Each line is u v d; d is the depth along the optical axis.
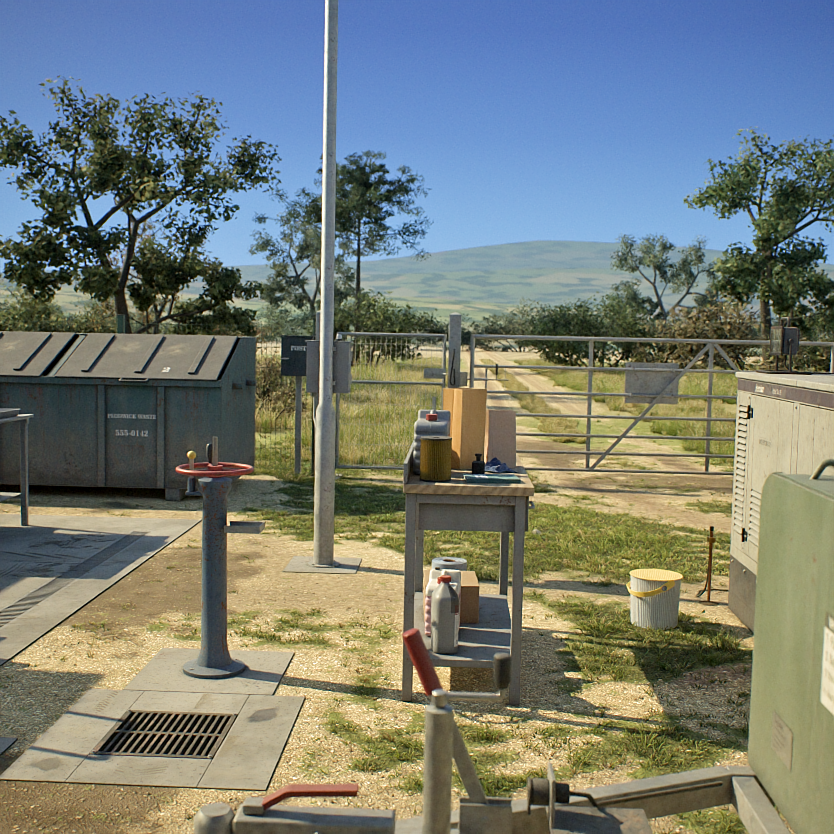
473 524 4.106
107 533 7.352
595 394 10.349
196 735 3.733
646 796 2.248
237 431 9.438
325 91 6.281
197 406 8.771
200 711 3.968
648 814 2.272
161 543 7.050
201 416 8.776
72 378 8.755
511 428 4.607
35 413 8.831
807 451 4.421
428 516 4.111
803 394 4.486
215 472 4.245
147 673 4.389
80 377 8.740
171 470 8.821
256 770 3.445
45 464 8.860
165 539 7.187
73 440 8.835
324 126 6.301
